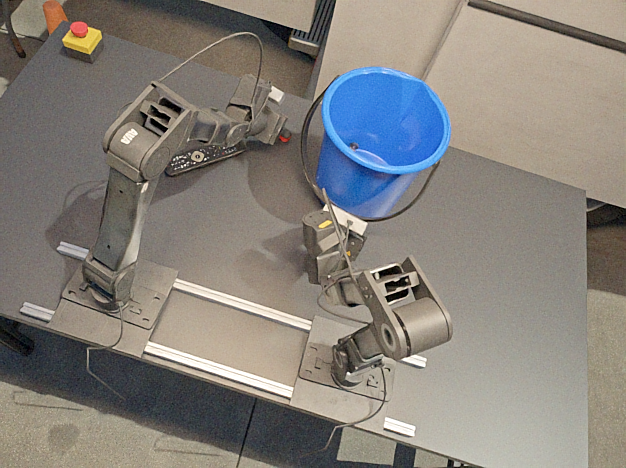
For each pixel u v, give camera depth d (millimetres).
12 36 2076
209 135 864
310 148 1255
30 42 2230
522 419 1019
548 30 1226
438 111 1029
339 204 1126
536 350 1096
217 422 1625
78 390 1603
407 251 1161
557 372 1080
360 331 802
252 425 1637
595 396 1873
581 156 1571
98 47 1272
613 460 1772
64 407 1574
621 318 2049
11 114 1163
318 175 1146
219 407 1647
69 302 959
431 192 1251
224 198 1149
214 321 1013
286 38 2484
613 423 1835
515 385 1051
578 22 1190
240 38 2448
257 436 1624
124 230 805
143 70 1287
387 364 991
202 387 1667
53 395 1585
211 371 947
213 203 1139
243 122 994
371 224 1179
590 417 1832
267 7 1716
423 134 1096
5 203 1059
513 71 1355
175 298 1022
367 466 1634
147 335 953
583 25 1193
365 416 948
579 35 1204
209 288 1044
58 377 1612
